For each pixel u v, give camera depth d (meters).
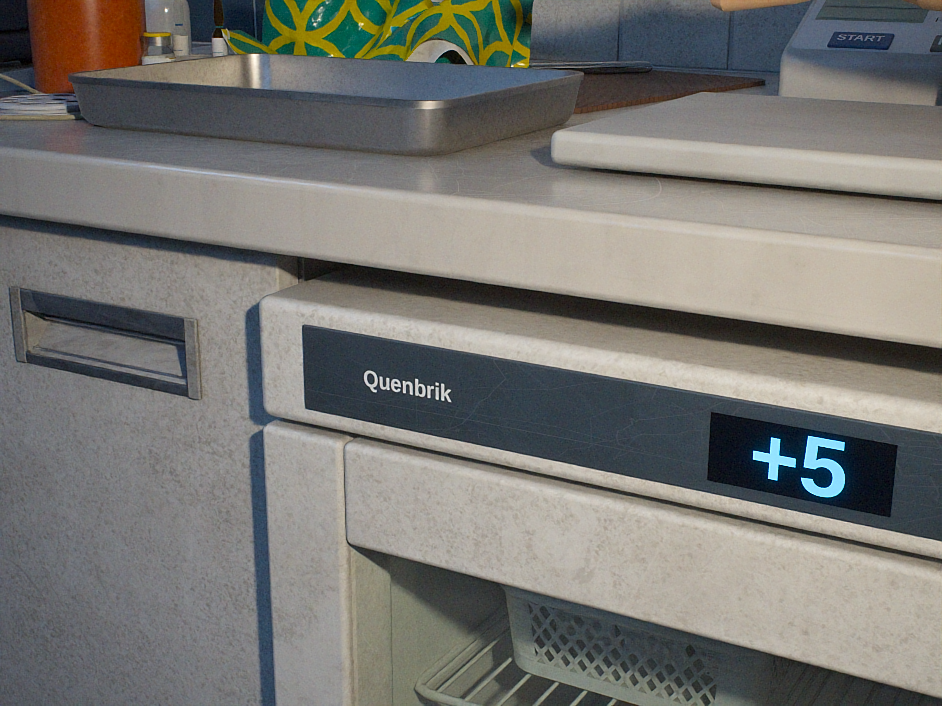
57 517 0.823
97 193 0.696
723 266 0.536
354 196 0.616
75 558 0.824
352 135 0.704
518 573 0.626
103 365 0.772
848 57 0.885
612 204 0.575
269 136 0.733
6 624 0.876
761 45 1.115
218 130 0.749
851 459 0.530
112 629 0.824
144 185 0.678
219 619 0.775
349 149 0.714
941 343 0.502
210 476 0.749
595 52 1.189
